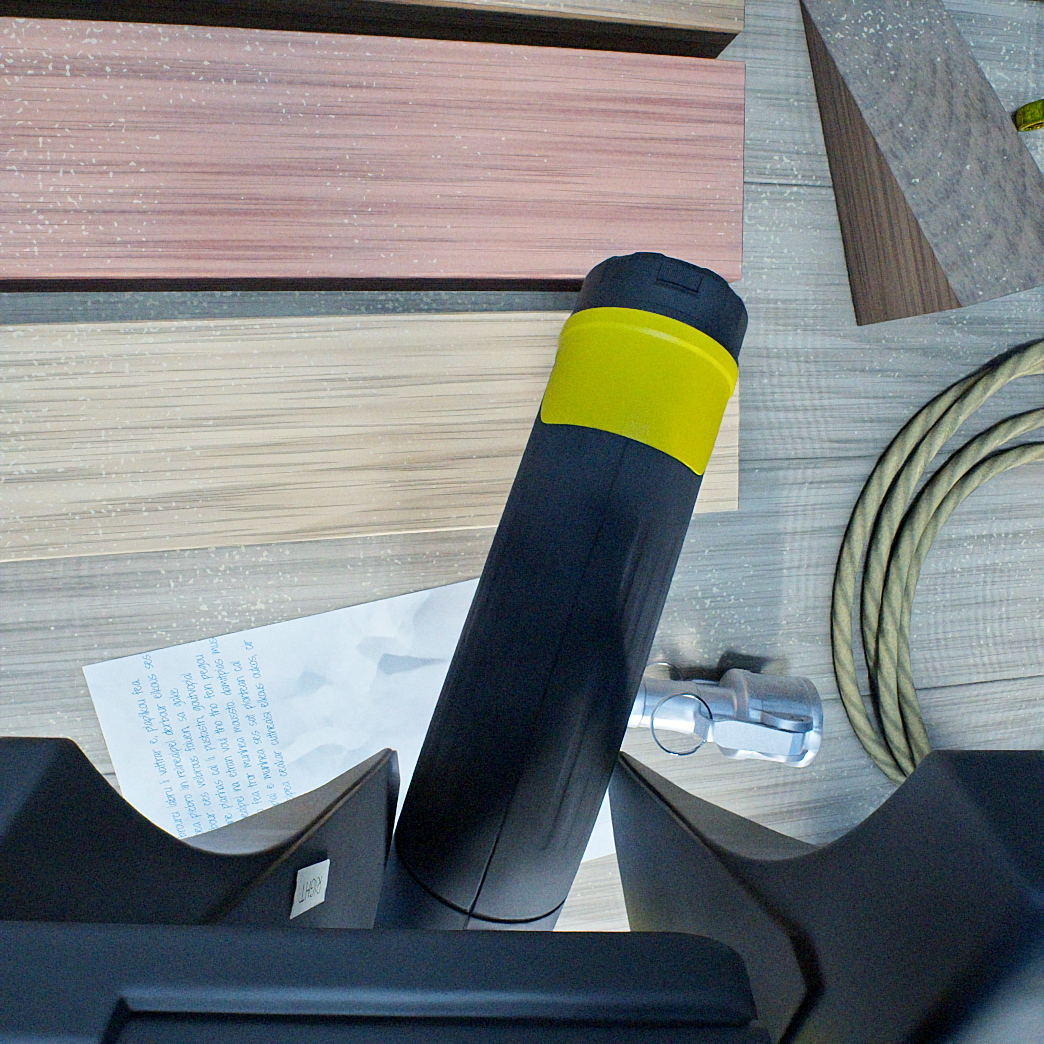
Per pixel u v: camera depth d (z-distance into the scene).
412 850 0.134
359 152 0.271
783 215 0.346
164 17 0.278
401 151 0.274
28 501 0.268
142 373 0.269
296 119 0.265
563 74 0.280
